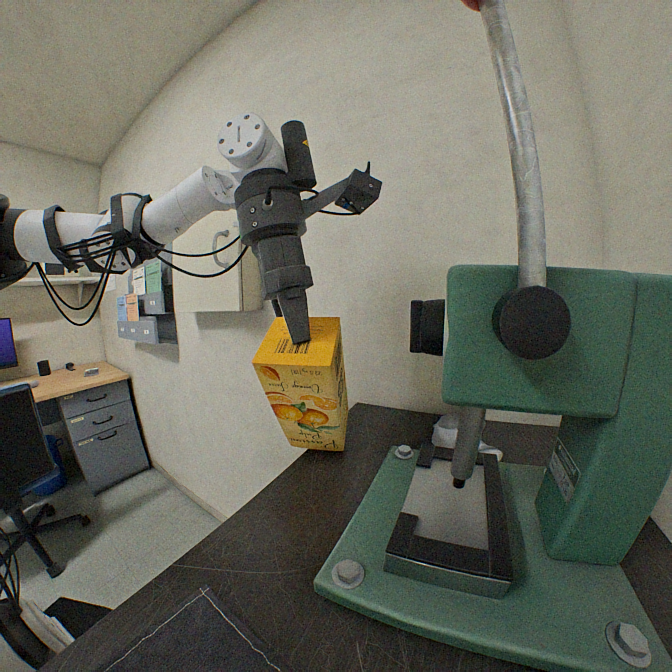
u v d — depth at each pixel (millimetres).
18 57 417
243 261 599
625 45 143
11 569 487
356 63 439
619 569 107
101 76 653
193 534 954
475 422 184
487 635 96
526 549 154
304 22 467
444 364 162
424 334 183
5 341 874
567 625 86
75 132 925
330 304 582
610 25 150
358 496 281
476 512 185
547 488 179
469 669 87
